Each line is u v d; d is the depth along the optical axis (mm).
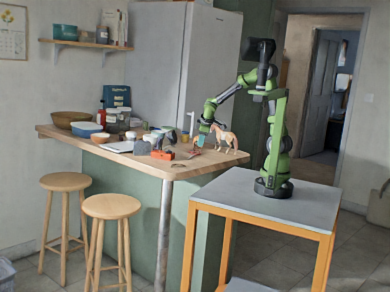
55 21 2498
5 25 2259
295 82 6063
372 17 3769
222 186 1721
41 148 2613
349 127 4033
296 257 3022
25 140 2515
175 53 2626
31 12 2369
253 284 2023
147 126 2697
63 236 2341
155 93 2794
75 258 2712
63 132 2407
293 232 1414
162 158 2007
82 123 2408
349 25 5432
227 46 2857
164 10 2644
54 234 2838
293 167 5666
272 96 1221
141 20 2798
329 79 6505
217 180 1798
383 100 3793
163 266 1978
